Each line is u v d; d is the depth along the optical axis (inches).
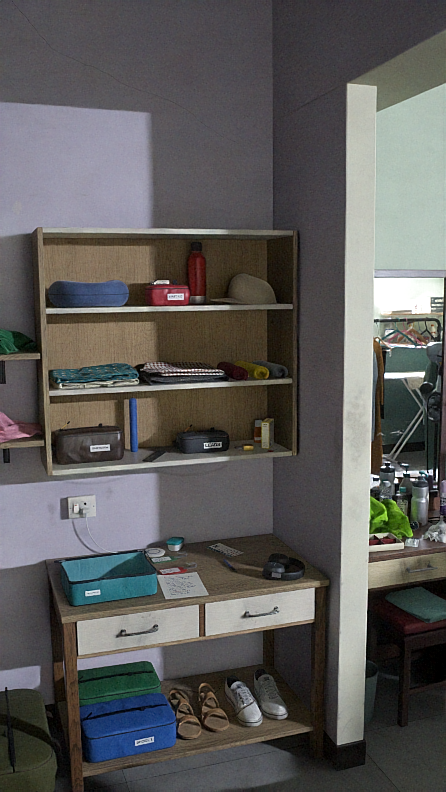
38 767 95.23
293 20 107.45
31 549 114.25
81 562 105.04
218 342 118.84
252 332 120.41
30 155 106.43
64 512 115.09
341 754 107.01
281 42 111.97
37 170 107.02
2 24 102.79
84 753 101.60
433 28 75.59
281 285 114.50
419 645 117.19
